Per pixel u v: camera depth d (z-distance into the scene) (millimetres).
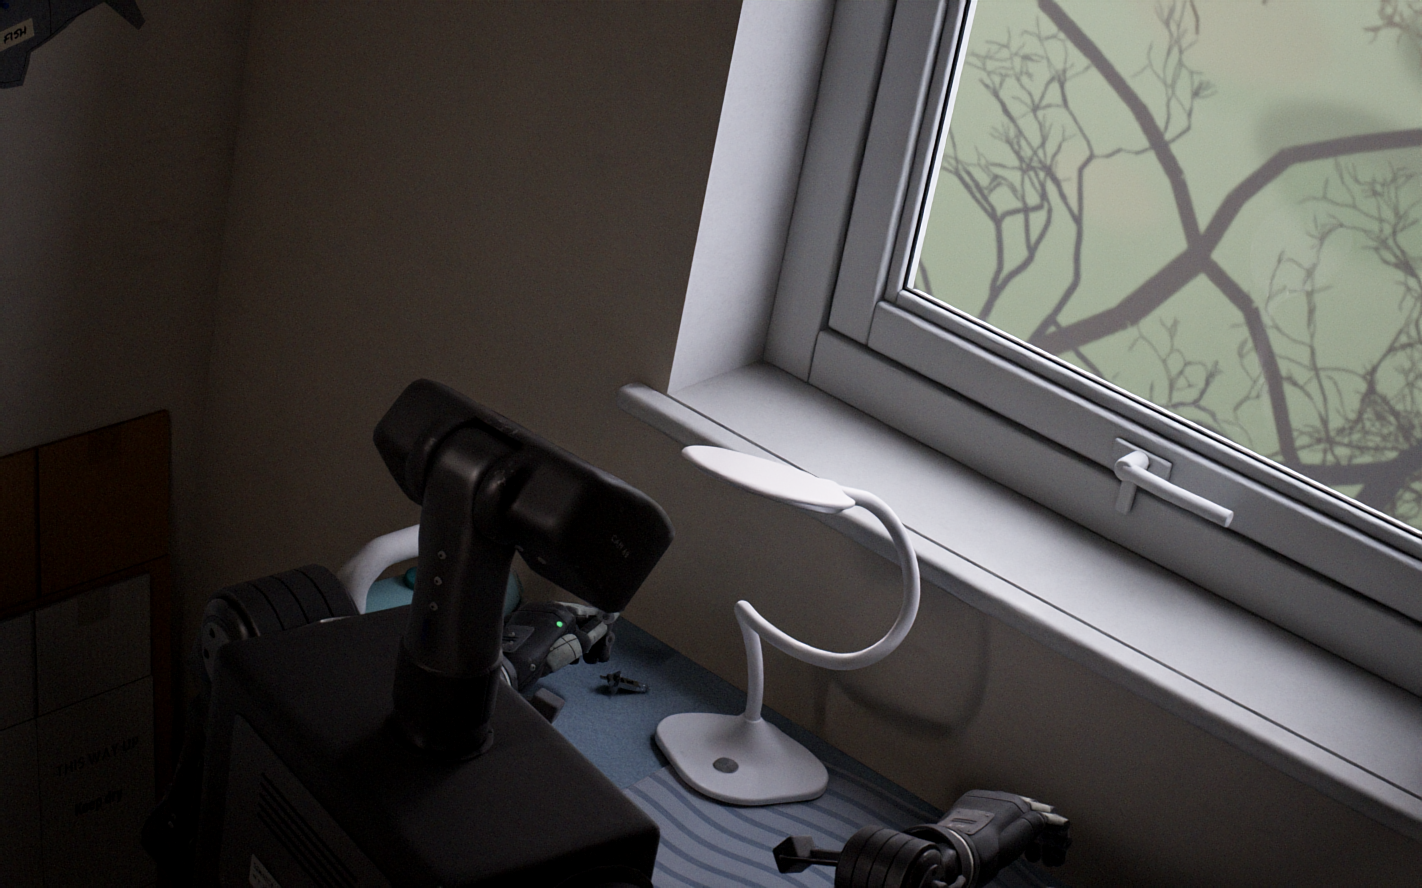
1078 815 2307
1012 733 2343
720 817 2251
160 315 2922
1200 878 2231
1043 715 2318
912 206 2553
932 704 2397
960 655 2369
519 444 1514
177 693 3152
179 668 3141
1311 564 2306
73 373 2839
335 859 1494
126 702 2989
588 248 2599
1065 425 2457
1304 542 2308
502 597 1535
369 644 1637
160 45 2786
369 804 1473
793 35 2520
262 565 3003
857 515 2390
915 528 2387
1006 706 2343
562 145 2603
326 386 2883
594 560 1482
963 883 1780
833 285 2617
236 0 2856
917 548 2351
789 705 2509
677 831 2218
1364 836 2122
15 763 2861
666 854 2182
